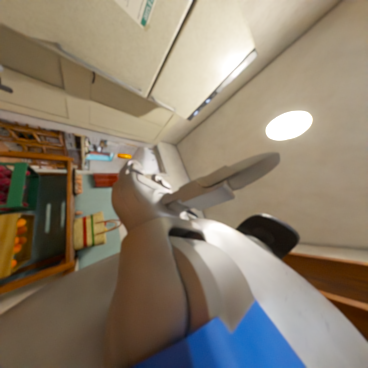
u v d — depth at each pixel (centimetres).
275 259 14.1
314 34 103.6
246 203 151.1
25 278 52.9
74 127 145.2
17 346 5.1
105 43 56.1
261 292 9.3
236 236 16.1
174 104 97.8
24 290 57.3
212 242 13.5
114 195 9.6
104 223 101.6
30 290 56.1
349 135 91.5
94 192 119.7
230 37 63.2
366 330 33.9
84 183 118.1
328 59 98.2
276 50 117.4
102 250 102.1
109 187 131.1
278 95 123.7
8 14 43.9
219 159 179.3
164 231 5.7
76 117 130.4
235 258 12.0
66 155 228.1
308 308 9.1
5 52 77.0
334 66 96.0
